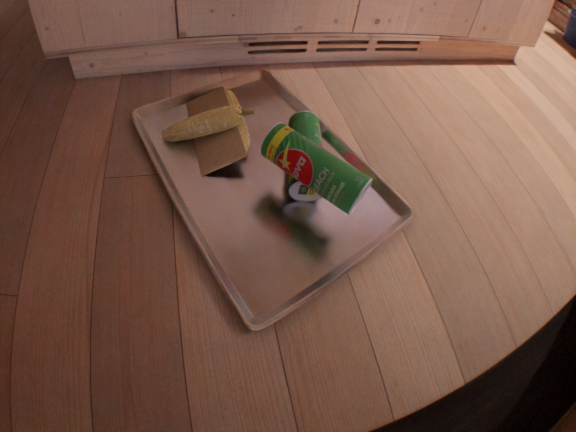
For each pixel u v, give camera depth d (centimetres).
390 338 37.9
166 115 72.8
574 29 129.2
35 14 64.0
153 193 57.1
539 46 123.6
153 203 55.5
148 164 62.1
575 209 51.0
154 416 29.8
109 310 40.6
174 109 74.5
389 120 74.3
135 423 28.6
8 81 81.7
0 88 79.2
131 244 49.2
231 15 73.7
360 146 67.6
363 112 76.1
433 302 41.4
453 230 51.3
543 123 75.9
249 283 45.3
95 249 47.9
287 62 90.8
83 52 73.1
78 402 29.5
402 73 90.6
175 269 46.6
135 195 56.6
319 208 55.8
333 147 66.9
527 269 42.7
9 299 38.9
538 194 55.9
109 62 81.4
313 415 30.4
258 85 82.4
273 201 56.8
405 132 71.3
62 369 32.7
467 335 36.1
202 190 58.1
